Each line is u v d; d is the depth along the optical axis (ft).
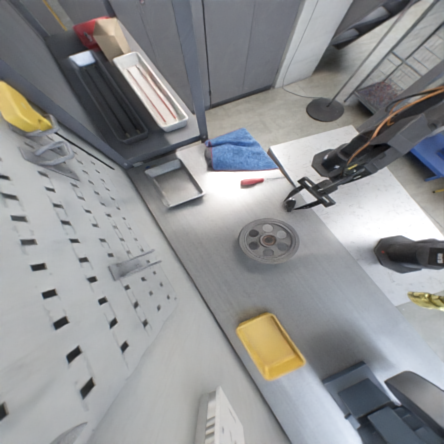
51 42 1.929
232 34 3.393
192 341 0.857
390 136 0.775
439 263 1.290
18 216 0.456
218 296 1.373
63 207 0.565
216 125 5.022
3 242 0.351
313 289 1.374
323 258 1.429
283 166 1.873
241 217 1.522
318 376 1.237
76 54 1.727
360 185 1.807
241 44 3.641
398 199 1.765
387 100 4.287
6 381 0.248
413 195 4.428
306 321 1.321
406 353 1.262
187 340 0.822
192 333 0.907
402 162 4.651
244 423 0.822
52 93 1.223
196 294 1.341
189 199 1.431
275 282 1.391
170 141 1.603
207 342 1.000
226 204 1.552
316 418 1.181
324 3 3.486
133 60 1.774
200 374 0.748
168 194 1.580
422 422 0.887
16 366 0.265
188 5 0.728
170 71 3.622
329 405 1.197
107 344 0.414
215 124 5.030
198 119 1.405
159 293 0.773
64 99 1.378
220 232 1.494
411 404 0.965
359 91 4.828
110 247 0.659
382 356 1.260
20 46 1.227
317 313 1.333
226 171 1.629
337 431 1.163
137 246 0.861
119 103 1.661
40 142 0.659
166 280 0.918
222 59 3.796
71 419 0.283
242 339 1.219
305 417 1.183
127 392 0.430
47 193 0.540
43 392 0.273
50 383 0.287
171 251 1.441
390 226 1.701
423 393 0.943
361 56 5.554
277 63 4.439
